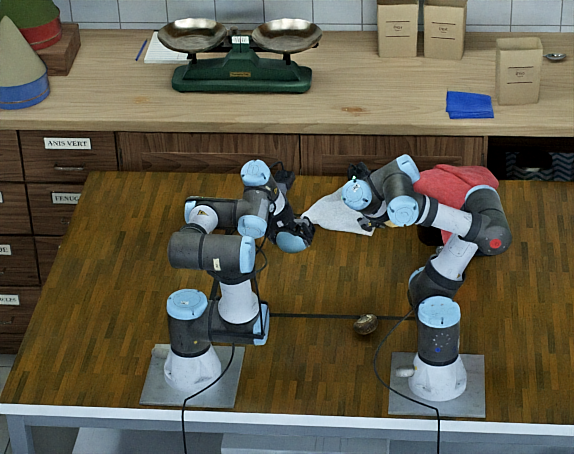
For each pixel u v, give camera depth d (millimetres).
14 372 3409
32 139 4228
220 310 3211
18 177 4302
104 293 3656
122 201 4006
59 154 4248
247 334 3218
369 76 4321
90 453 3969
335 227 3850
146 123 4147
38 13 4323
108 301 3627
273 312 3569
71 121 4162
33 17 4318
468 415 3227
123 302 3622
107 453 3967
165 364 3346
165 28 4277
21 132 4218
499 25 4531
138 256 3785
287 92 4256
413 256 3747
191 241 3064
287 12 4564
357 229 3836
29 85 4195
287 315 3557
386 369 3376
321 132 4118
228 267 3060
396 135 4113
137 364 3419
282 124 4114
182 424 3262
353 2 4528
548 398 3275
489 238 3109
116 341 3494
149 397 3306
